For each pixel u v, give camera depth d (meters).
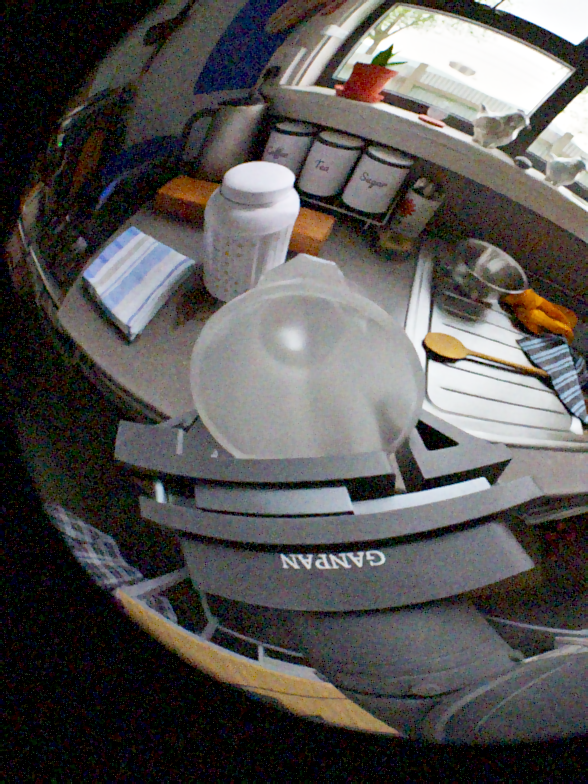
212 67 0.188
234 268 0.275
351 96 0.408
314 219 0.447
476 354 0.491
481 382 0.475
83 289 0.106
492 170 0.575
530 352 0.586
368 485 0.060
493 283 0.667
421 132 0.489
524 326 0.646
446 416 0.391
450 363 0.469
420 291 0.535
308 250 0.437
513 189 0.612
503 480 0.364
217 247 0.245
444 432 0.105
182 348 0.234
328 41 0.287
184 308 0.260
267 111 0.361
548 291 0.812
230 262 0.266
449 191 0.638
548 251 0.778
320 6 0.166
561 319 0.693
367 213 0.556
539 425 0.474
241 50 0.192
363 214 0.554
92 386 0.342
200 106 0.292
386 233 0.558
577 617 0.780
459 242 0.587
